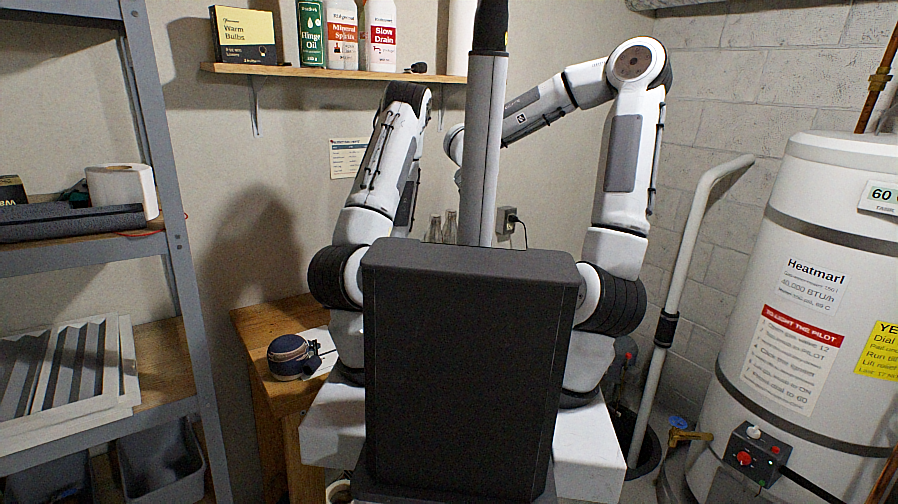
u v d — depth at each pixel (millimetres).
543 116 859
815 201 1204
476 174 612
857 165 1113
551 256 553
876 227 1107
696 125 1992
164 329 1221
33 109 993
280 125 1289
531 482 593
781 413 1347
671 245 2180
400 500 605
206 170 1220
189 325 929
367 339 554
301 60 1116
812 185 1210
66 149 1044
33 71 974
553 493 621
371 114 1435
